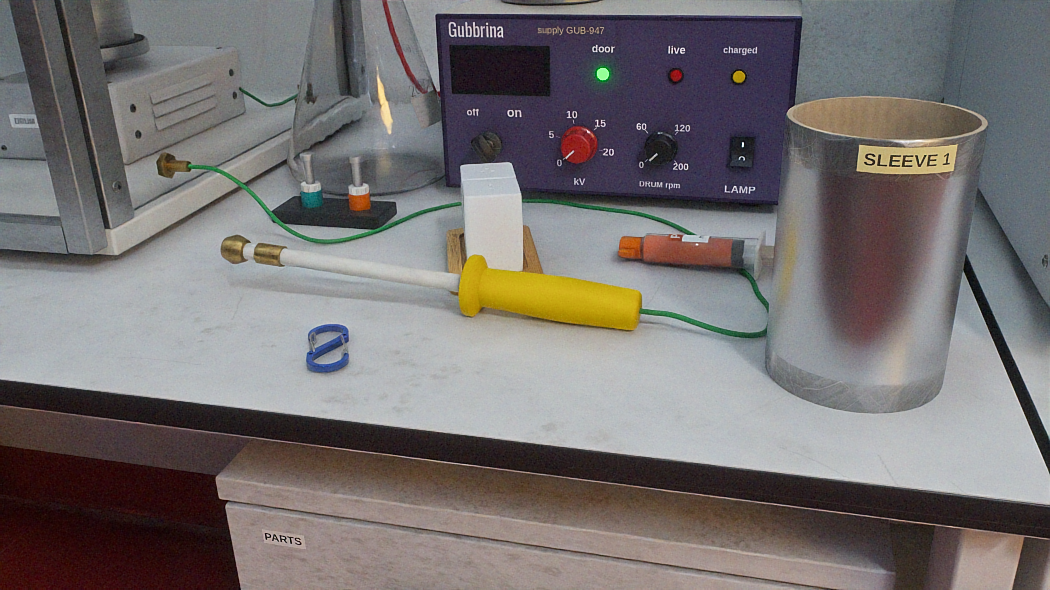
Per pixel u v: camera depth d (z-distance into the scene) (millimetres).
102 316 650
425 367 570
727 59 750
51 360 591
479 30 791
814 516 604
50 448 1678
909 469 460
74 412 566
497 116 818
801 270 500
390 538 644
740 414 511
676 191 804
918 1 1041
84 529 1643
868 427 495
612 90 783
